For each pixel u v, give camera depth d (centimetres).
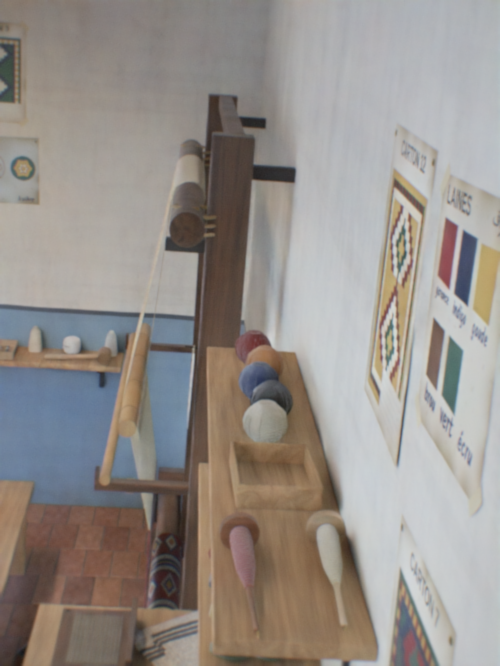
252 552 168.4
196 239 302.2
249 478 201.5
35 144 491.6
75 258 506.8
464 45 125.6
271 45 448.7
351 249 199.3
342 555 176.9
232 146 305.0
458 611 113.3
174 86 487.1
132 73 484.8
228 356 273.6
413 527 135.7
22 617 442.0
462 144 123.2
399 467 145.9
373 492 163.4
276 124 395.7
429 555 126.8
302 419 234.8
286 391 229.8
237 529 173.1
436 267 131.2
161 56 483.3
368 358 173.1
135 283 511.2
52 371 521.5
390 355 155.7
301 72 314.8
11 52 480.5
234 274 315.1
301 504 191.1
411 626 133.5
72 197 498.9
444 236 128.2
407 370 143.1
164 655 282.9
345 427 193.5
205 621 215.2
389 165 166.9
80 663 274.9
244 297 515.1
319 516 176.8
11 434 529.5
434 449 127.1
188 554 339.2
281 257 341.5
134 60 483.4
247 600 161.2
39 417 527.7
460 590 112.9
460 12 128.7
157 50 482.6
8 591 460.1
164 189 499.5
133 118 490.2
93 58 482.5
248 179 307.7
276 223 368.5
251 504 190.4
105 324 516.1
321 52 267.7
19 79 483.7
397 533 144.9
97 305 513.4
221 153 305.4
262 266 421.5
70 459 534.3
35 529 514.2
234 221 310.8
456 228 122.8
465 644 110.2
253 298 462.8
